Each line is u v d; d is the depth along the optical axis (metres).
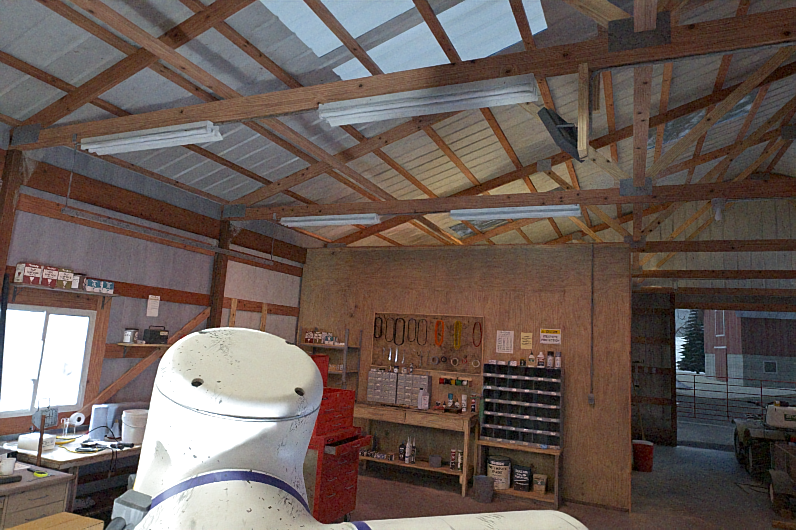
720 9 5.093
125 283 5.264
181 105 4.577
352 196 7.245
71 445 4.207
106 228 5.076
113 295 4.932
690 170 9.558
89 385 4.914
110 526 0.258
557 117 2.421
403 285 7.384
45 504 3.386
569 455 6.179
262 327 7.183
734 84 6.715
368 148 5.777
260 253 7.237
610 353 6.180
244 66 4.298
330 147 5.851
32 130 4.174
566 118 6.521
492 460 6.181
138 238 5.434
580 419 6.194
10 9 3.312
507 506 5.795
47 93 4.071
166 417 0.287
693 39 2.306
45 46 3.645
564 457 6.197
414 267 7.361
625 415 6.012
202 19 3.592
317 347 7.779
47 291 4.564
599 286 6.348
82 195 4.814
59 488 3.463
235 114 3.327
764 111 7.803
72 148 4.753
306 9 3.909
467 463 6.135
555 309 6.509
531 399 6.446
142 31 2.701
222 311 6.563
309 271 8.051
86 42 3.695
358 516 5.163
